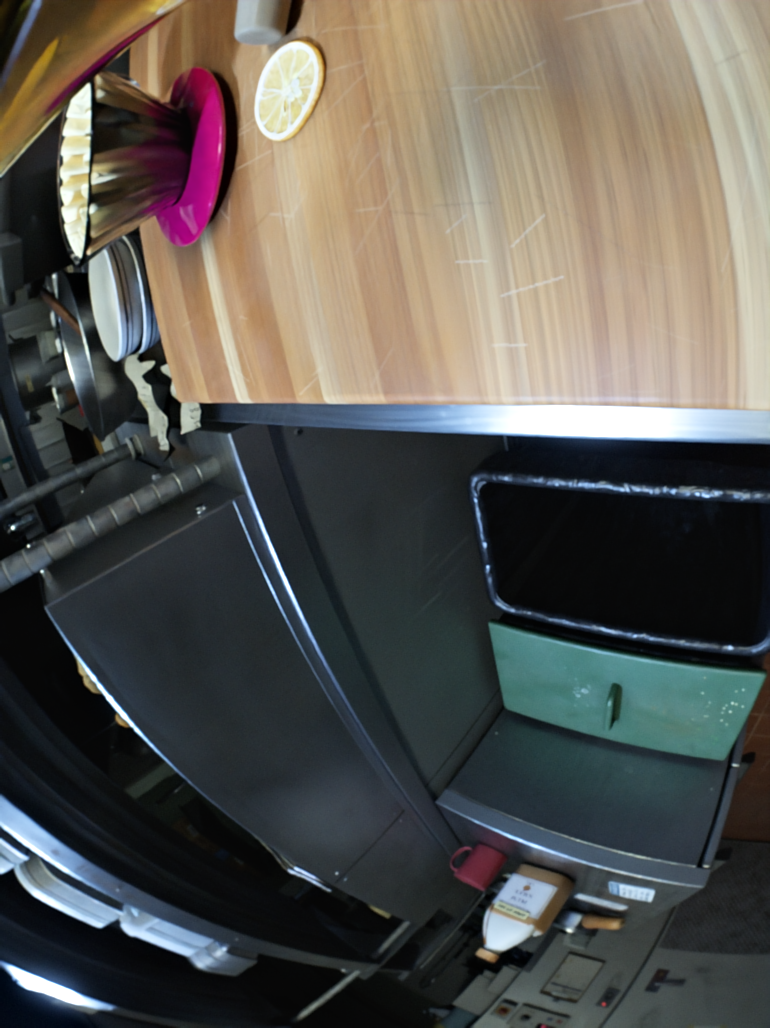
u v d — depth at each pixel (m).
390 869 0.540
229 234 0.205
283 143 0.161
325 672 0.469
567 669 0.660
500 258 0.129
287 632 0.430
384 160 0.138
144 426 0.567
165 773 1.481
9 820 0.122
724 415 0.141
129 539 0.332
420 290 0.150
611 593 0.668
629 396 0.121
